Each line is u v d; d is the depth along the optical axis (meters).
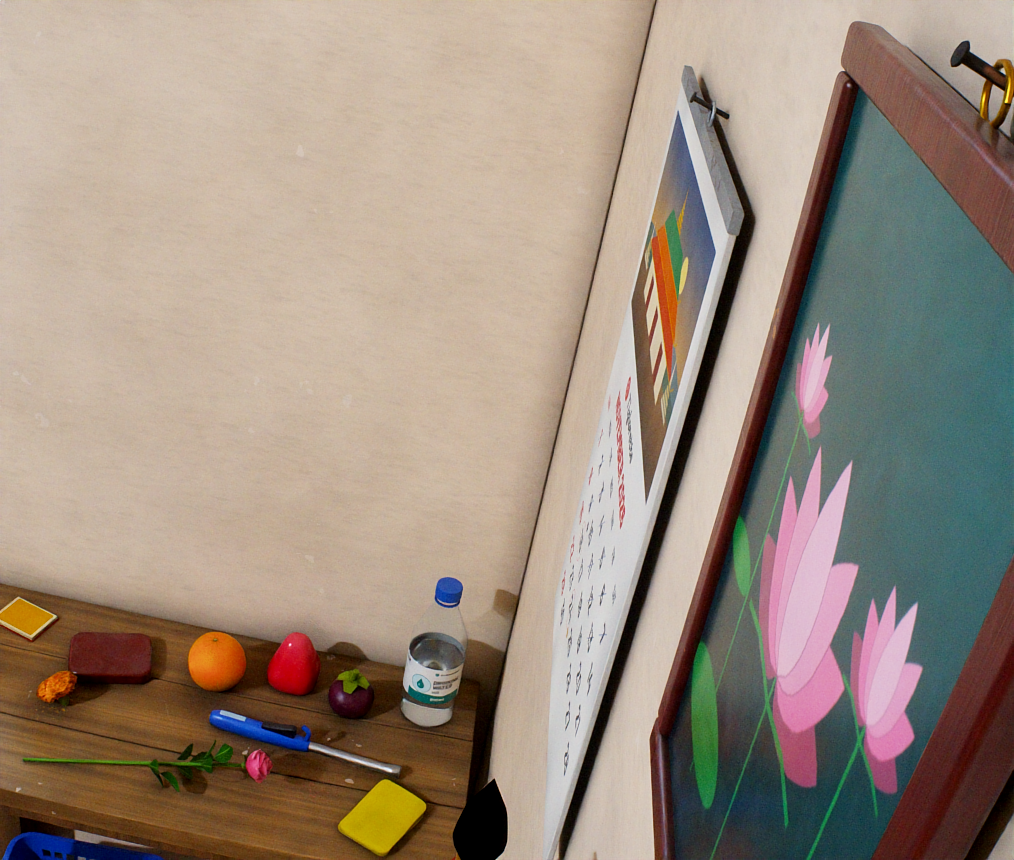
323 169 1.330
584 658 0.766
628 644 0.685
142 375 1.471
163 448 1.521
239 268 1.394
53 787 1.357
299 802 1.419
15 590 1.635
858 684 0.275
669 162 0.799
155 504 1.564
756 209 0.554
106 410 1.498
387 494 1.534
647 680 0.607
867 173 0.334
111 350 1.456
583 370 1.292
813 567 0.328
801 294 0.389
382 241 1.368
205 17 1.251
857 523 0.297
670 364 0.646
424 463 1.508
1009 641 0.192
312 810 1.412
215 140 1.319
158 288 1.412
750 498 0.418
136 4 1.247
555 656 0.933
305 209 1.354
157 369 1.465
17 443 1.531
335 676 1.622
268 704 1.551
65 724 1.446
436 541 1.565
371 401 1.470
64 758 1.398
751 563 0.400
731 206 0.548
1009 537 0.209
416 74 1.272
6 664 1.510
